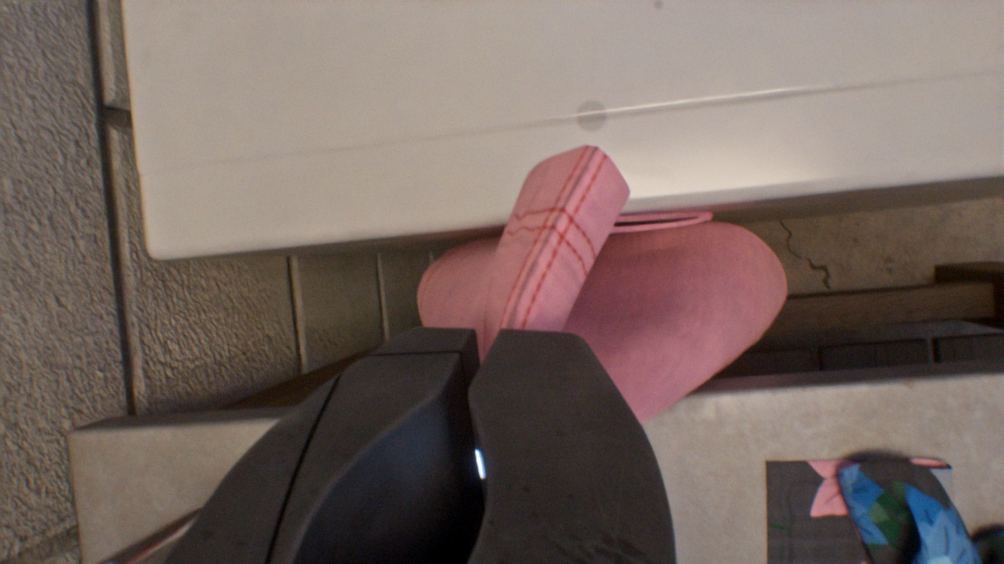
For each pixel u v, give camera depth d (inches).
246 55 13.03
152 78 13.33
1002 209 41.79
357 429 4.72
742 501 11.63
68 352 14.03
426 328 5.98
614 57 12.04
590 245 7.17
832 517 11.38
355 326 28.20
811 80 11.58
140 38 13.34
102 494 13.41
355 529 4.59
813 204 16.92
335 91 12.80
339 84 12.78
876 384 11.26
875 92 11.44
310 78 12.86
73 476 13.50
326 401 5.03
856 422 11.32
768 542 11.54
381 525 4.87
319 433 4.71
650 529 3.86
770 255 16.80
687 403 11.70
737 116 11.78
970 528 11.12
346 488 4.43
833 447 11.38
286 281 23.04
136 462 13.27
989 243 41.98
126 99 16.34
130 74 13.42
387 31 12.61
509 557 3.77
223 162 13.21
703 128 11.87
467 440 5.88
